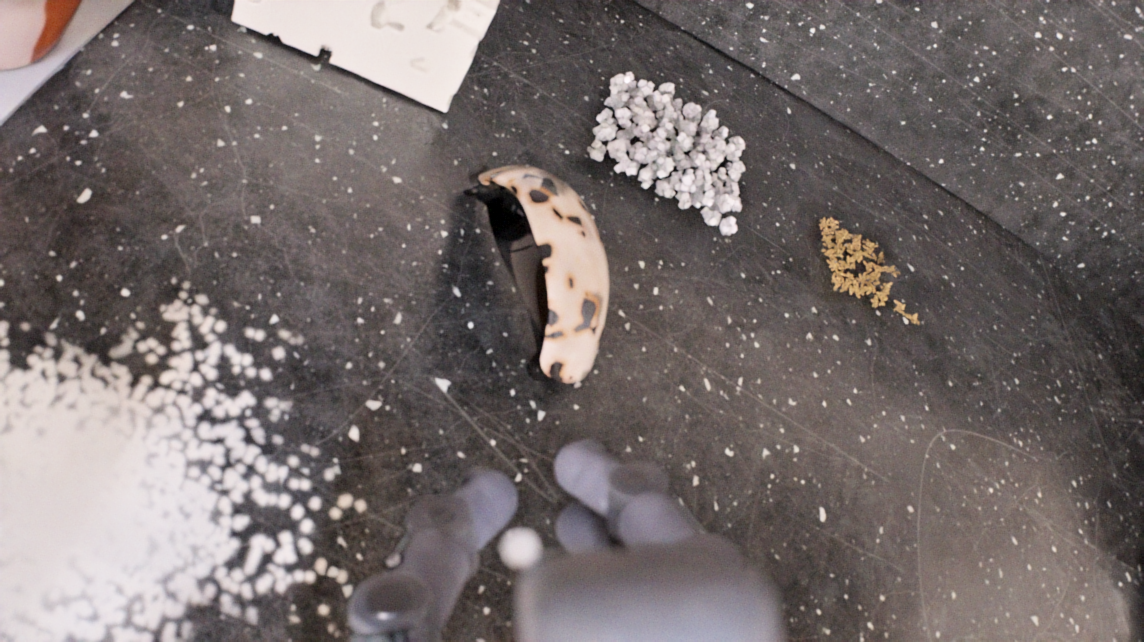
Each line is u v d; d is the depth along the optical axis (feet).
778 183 1.465
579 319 0.868
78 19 0.918
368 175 1.003
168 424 0.706
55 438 0.646
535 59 1.334
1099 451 1.491
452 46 1.047
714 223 1.242
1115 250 1.866
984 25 1.521
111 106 0.877
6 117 0.797
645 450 0.949
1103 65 1.521
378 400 0.825
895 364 1.303
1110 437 1.551
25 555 0.581
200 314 0.785
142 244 0.797
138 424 0.690
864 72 1.658
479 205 1.063
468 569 0.468
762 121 1.584
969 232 1.769
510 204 1.008
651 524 0.423
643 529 0.424
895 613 0.979
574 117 1.284
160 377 0.727
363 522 0.741
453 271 0.975
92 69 0.894
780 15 1.598
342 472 0.760
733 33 1.648
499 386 0.907
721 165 1.407
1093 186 1.745
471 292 0.968
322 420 0.782
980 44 1.554
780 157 1.529
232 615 0.638
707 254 1.232
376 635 0.378
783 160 1.528
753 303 1.214
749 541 0.940
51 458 0.635
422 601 0.399
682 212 1.266
